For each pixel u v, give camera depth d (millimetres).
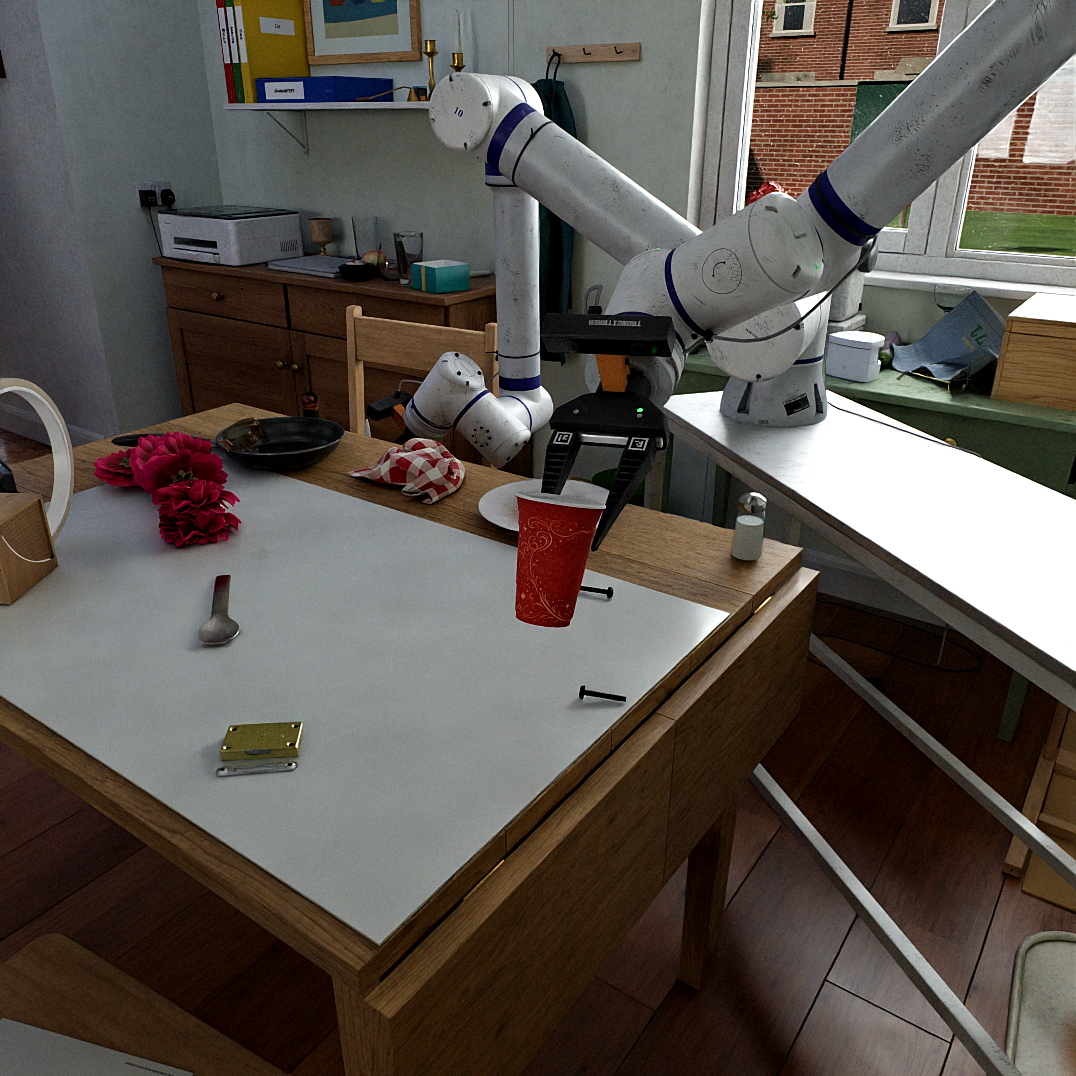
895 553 1182
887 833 1773
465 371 1785
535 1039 800
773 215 853
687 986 1458
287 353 3056
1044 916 1588
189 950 1519
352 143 3147
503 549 1176
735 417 1707
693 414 1737
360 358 2119
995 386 1853
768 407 1663
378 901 647
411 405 1834
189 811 730
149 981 1464
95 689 886
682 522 1264
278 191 3436
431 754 796
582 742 812
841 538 1284
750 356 1462
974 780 1602
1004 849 1733
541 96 2588
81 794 781
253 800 742
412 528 1235
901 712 1785
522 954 735
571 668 921
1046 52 793
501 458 1783
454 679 903
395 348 2056
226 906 1604
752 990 1452
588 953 852
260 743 793
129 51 3195
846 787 1895
